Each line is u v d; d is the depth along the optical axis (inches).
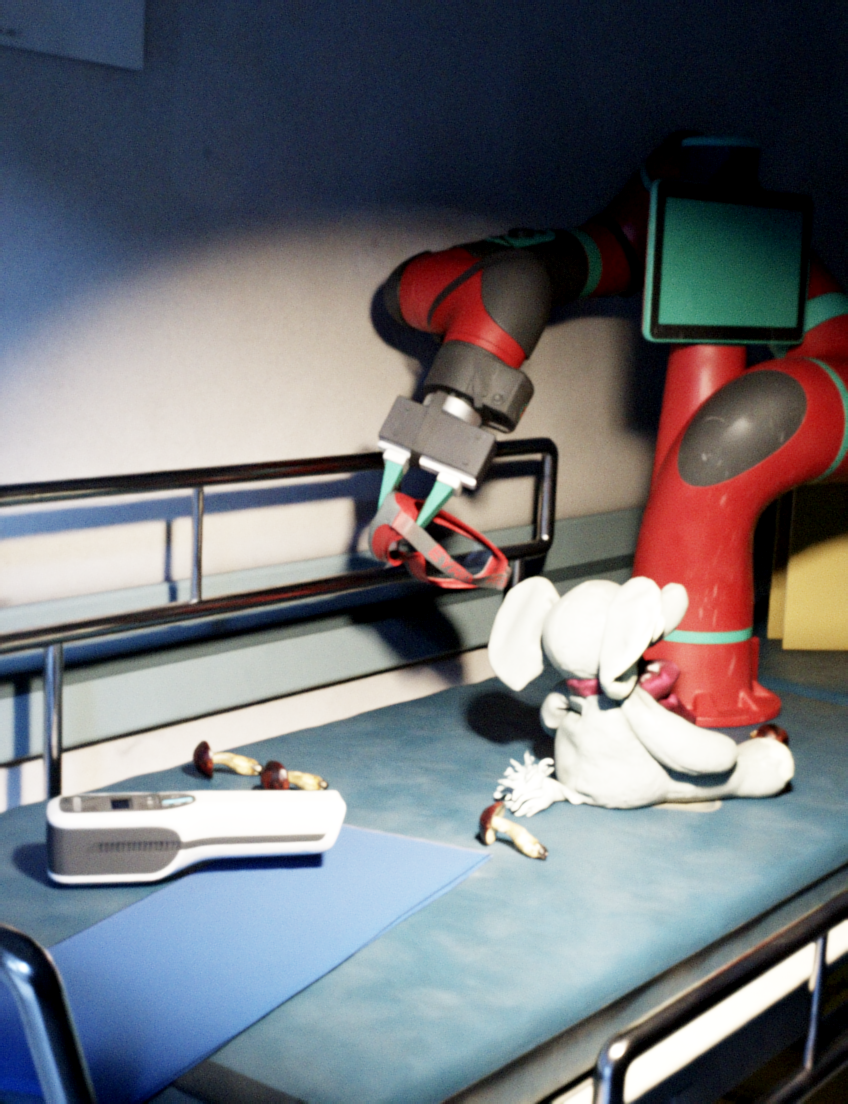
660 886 51.02
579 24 88.10
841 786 61.92
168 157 66.63
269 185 71.36
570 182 89.32
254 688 73.46
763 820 57.58
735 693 71.22
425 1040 39.96
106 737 67.06
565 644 57.44
